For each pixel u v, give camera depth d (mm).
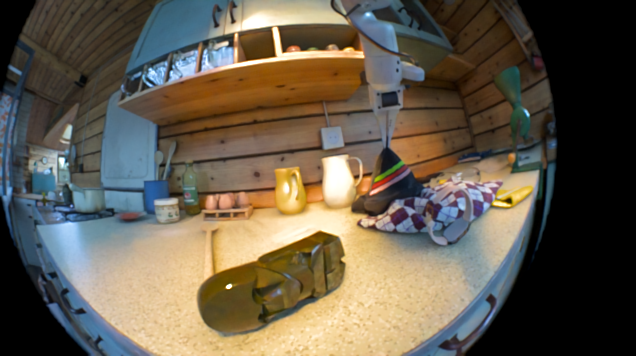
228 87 482
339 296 102
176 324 62
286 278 93
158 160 645
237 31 413
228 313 66
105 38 648
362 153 626
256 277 91
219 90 491
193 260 189
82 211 273
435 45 402
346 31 430
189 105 551
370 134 637
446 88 664
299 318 83
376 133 636
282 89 540
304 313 88
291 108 675
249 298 76
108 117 730
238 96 551
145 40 464
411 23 383
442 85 662
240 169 642
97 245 143
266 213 502
